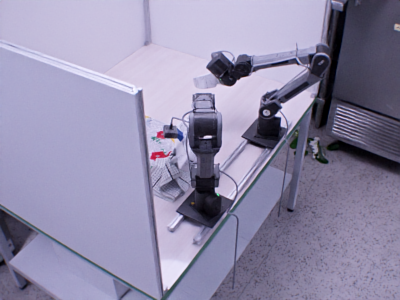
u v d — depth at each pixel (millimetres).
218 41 2208
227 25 2128
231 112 1977
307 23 1903
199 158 1267
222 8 2089
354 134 2713
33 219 1485
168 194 1606
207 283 1931
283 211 2535
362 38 2328
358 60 2411
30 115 1115
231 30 2132
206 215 1507
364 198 2597
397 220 2467
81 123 1010
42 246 2073
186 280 1943
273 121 1769
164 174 1600
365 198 2597
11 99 1125
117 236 1217
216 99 2049
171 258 1419
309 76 1600
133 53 2366
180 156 1535
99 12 2045
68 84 956
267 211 2231
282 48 2040
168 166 1599
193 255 1427
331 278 2202
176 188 1619
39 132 1137
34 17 1735
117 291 1828
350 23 2319
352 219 2482
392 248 2324
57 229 1417
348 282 2180
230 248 2068
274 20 1981
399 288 2139
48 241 2096
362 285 2164
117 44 2237
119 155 999
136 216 1104
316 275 2218
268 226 2457
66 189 1227
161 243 1462
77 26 1958
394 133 2543
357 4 2191
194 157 1496
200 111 1233
